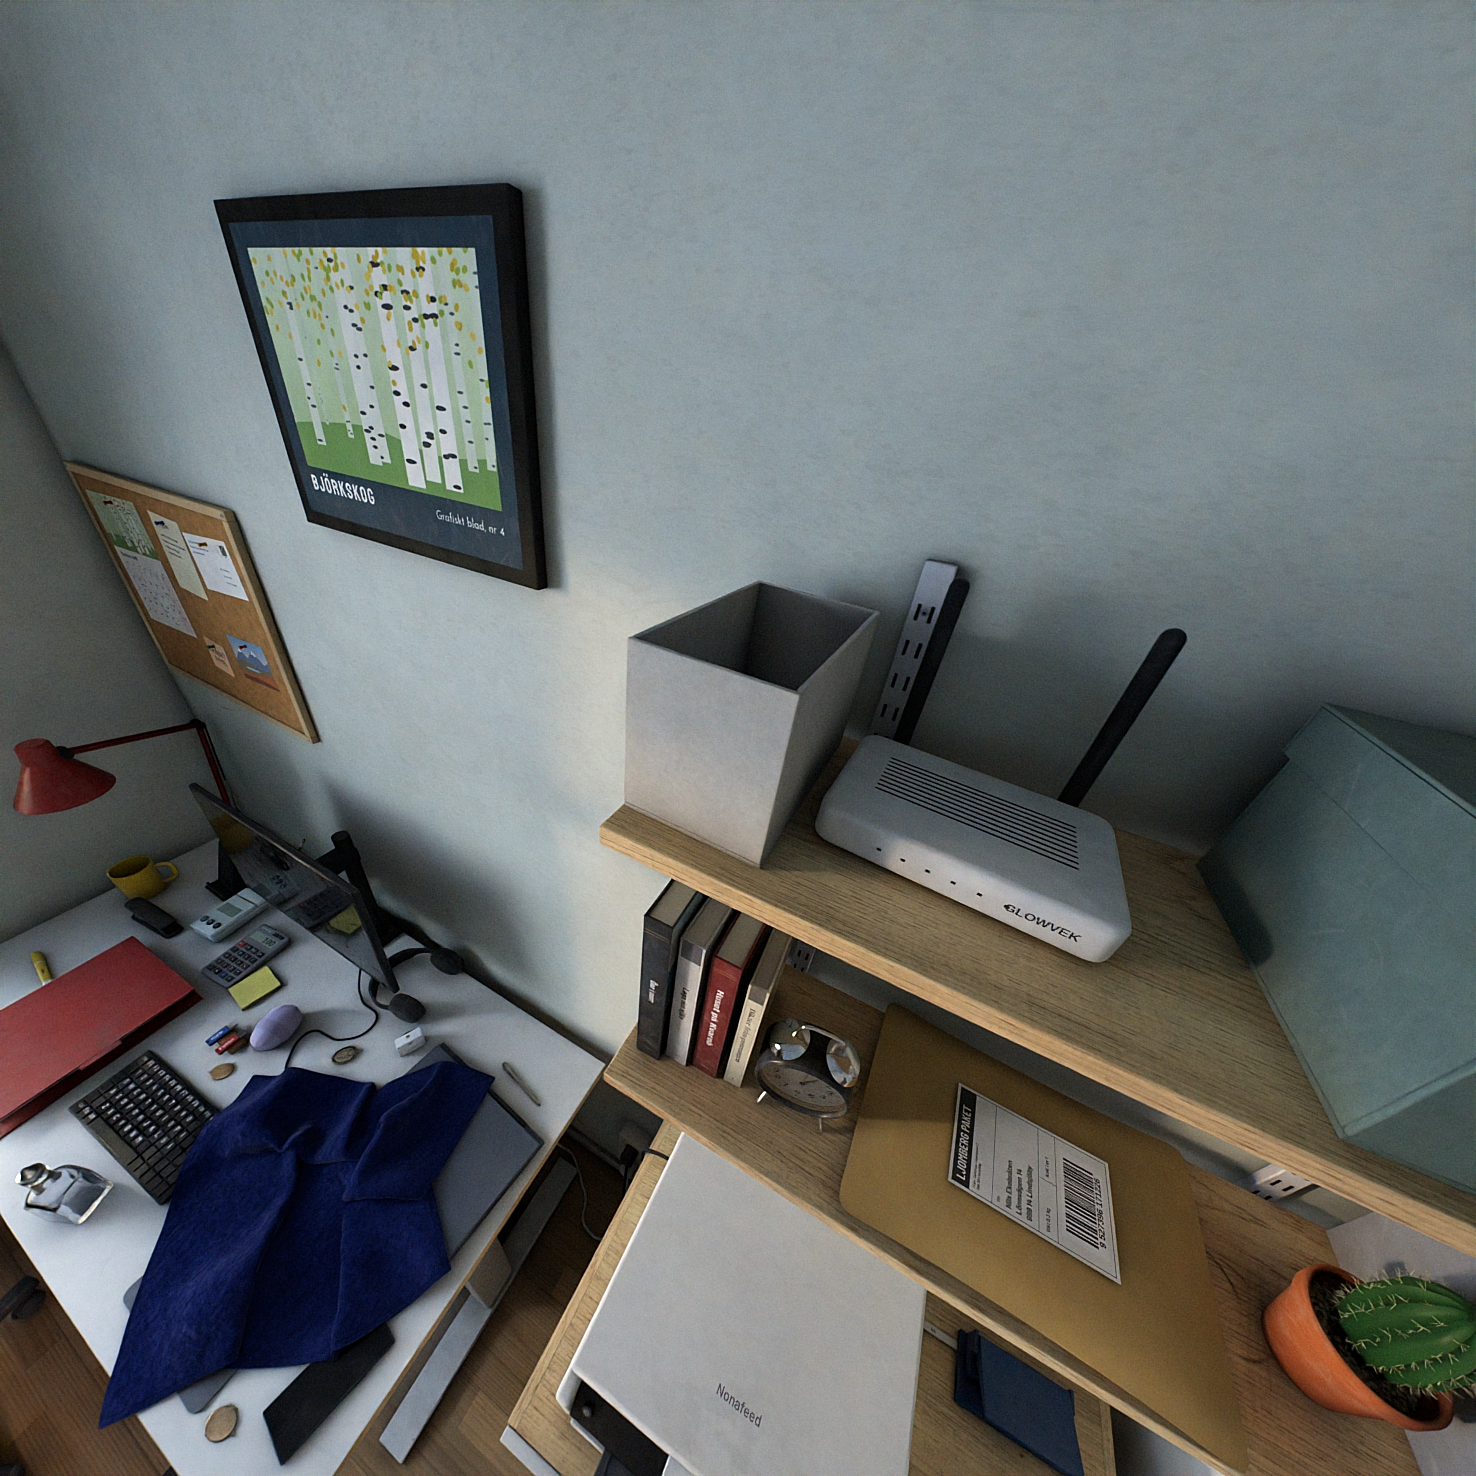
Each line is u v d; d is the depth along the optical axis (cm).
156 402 78.7
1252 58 23.9
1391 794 25.0
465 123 41.0
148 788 134.9
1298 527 30.5
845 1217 46.3
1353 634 31.5
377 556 71.3
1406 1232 43.0
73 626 113.2
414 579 70.0
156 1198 83.0
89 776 103.5
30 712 111.5
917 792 35.9
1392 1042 21.7
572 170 39.2
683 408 43.7
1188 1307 42.0
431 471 57.3
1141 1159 51.2
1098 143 27.3
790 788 32.2
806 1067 46.7
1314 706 33.9
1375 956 23.6
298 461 66.9
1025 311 31.6
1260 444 29.7
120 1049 100.9
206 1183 85.9
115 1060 99.5
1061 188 28.6
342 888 88.0
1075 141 27.6
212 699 125.9
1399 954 22.6
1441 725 31.4
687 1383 62.8
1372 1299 36.8
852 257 34.2
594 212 39.8
